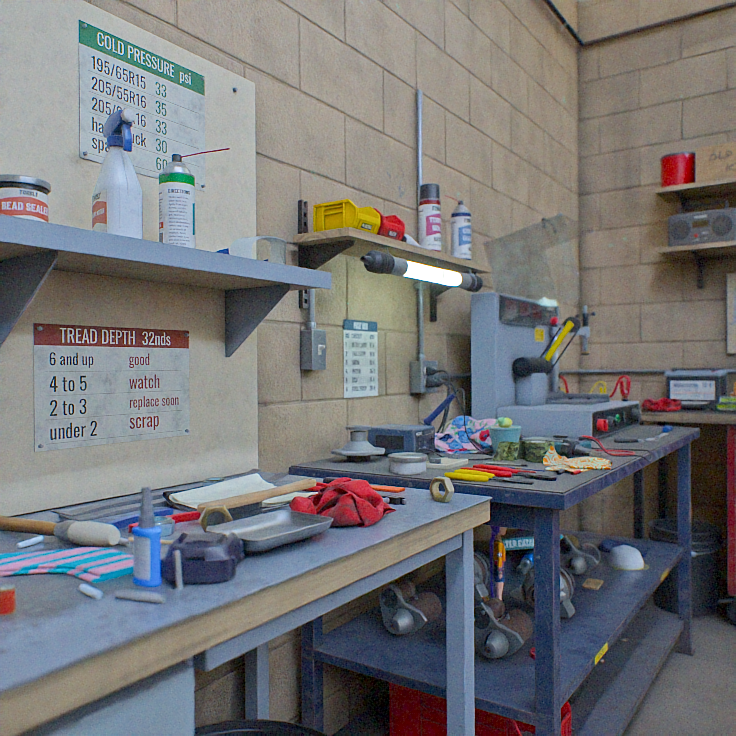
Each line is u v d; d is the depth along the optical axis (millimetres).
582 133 3732
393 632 1744
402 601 1788
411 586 1866
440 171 2430
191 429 1456
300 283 1411
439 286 2349
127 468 1324
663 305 3504
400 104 2208
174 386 1418
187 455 1447
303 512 1058
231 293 1526
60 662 576
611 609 1962
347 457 1778
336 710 1910
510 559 2475
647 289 3548
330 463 1745
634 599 2044
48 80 1195
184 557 775
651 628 2544
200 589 762
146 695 659
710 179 3118
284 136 1741
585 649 1688
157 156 1385
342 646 1717
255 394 1618
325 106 1885
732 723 2106
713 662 2537
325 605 919
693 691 2314
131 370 1331
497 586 1804
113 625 657
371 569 957
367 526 1056
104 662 607
